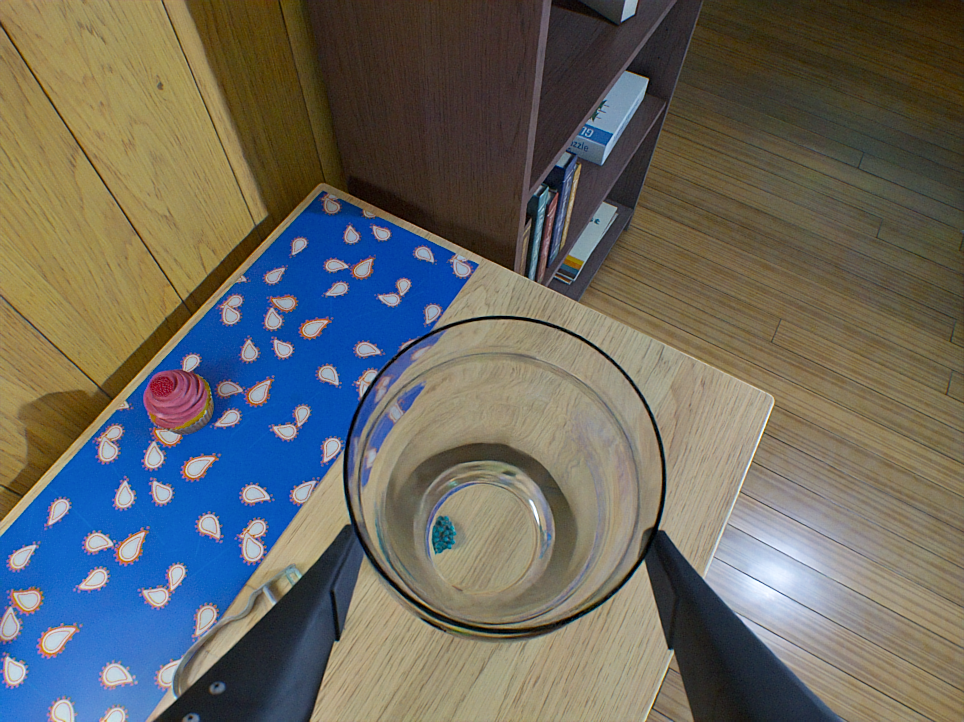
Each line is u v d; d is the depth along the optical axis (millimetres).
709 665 119
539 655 564
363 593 588
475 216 824
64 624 568
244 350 709
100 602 578
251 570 595
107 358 687
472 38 608
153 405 623
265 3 651
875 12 2289
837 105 2031
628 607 584
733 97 2038
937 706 1197
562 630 574
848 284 1684
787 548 1345
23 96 481
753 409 683
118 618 572
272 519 618
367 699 545
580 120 849
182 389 621
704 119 1985
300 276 759
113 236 620
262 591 585
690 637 130
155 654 558
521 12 559
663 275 1688
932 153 1933
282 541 610
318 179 882
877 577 1317
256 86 696
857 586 1308
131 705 538
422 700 545
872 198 1836
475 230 848
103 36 515
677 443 663
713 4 2287
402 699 545
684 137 1944
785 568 1325
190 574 592
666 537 163
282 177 811
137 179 614
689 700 129
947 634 1262
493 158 723
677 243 1741
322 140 848
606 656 564
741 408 683
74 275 600
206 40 609
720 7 2279
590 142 1249
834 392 1526
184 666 553
